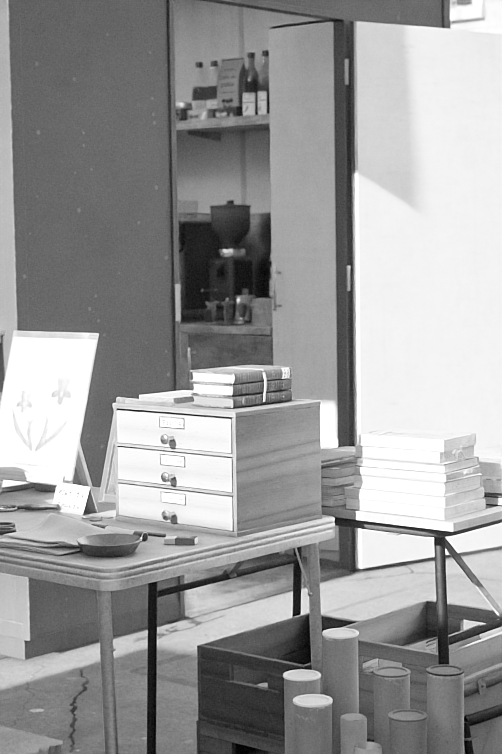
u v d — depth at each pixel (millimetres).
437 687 2600
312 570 2988
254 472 2825
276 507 2875
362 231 5904
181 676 4598
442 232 6124
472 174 6193
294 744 2534
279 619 5277
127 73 5038
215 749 3544
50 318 4834
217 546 2724
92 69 4923
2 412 3318
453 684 2597
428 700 2619
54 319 4847
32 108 4745
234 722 3504
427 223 6079
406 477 2994
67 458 3182
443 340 6159
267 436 2848
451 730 2602
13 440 3282
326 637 2743
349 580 5870
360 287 5914
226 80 6984
